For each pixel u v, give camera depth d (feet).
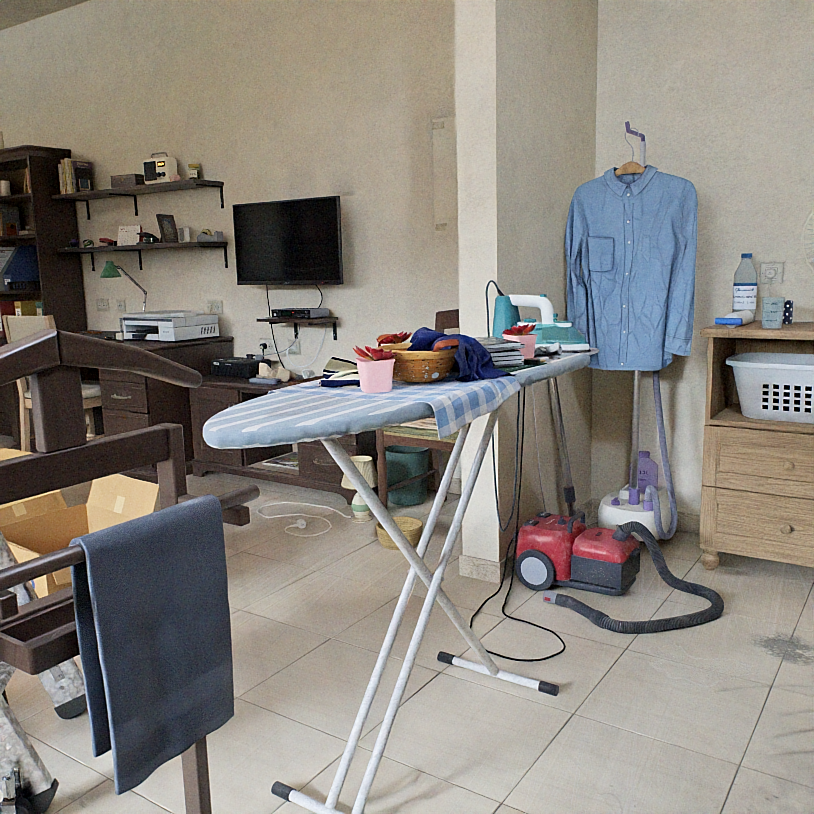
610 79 10.665
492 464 9.223
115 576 3.022
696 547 10.409
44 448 3.272
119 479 9.426
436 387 5.361
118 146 16.471
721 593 8.978
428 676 7.345
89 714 3.127
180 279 16.057
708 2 9.851
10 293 17.790
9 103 18.364
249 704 6.954
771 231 9.864
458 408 5.023
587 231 9.881
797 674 7.218
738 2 9.666
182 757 4.128
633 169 9.440
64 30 16.849
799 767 5.916
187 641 3.323
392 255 13.084
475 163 8.733
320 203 12.858
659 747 6.197
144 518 3.172
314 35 13.258
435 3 11.927
